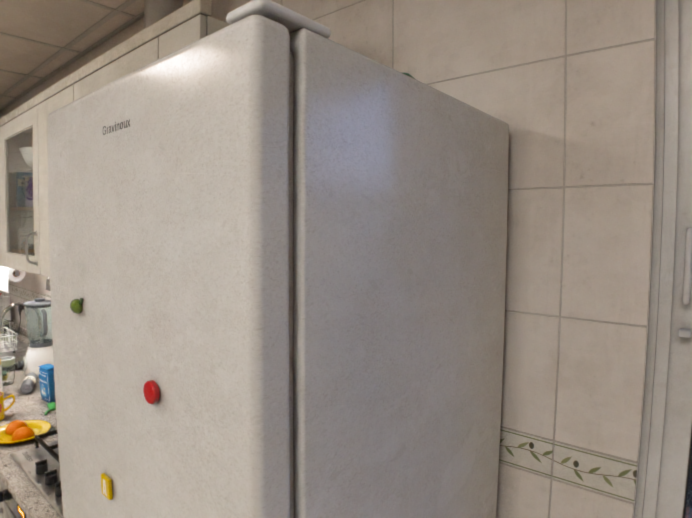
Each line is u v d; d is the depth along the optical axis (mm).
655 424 806
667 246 787
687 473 784
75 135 728
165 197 550
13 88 2862
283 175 471
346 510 572
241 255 459
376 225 594
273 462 475
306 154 494
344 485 566
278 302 473
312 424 518
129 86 602
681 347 782
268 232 459
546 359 915
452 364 772
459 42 1008
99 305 688
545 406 919
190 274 520
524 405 946
